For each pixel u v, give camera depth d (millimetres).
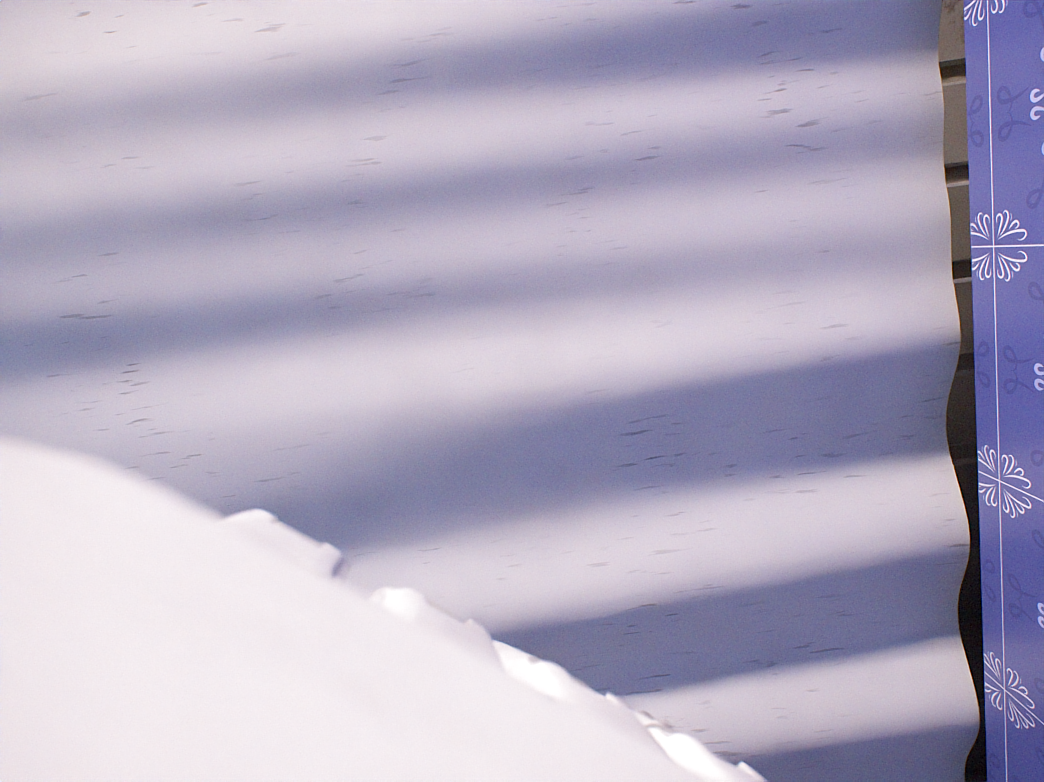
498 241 412
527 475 439
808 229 410
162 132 397
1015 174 351
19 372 427
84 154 398
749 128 399
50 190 400
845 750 458
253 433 428
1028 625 391
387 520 446
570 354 421
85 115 394
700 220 410
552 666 88
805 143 402
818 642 463
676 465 442
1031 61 330
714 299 419
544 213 409
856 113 399
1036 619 383
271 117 395
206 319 420
